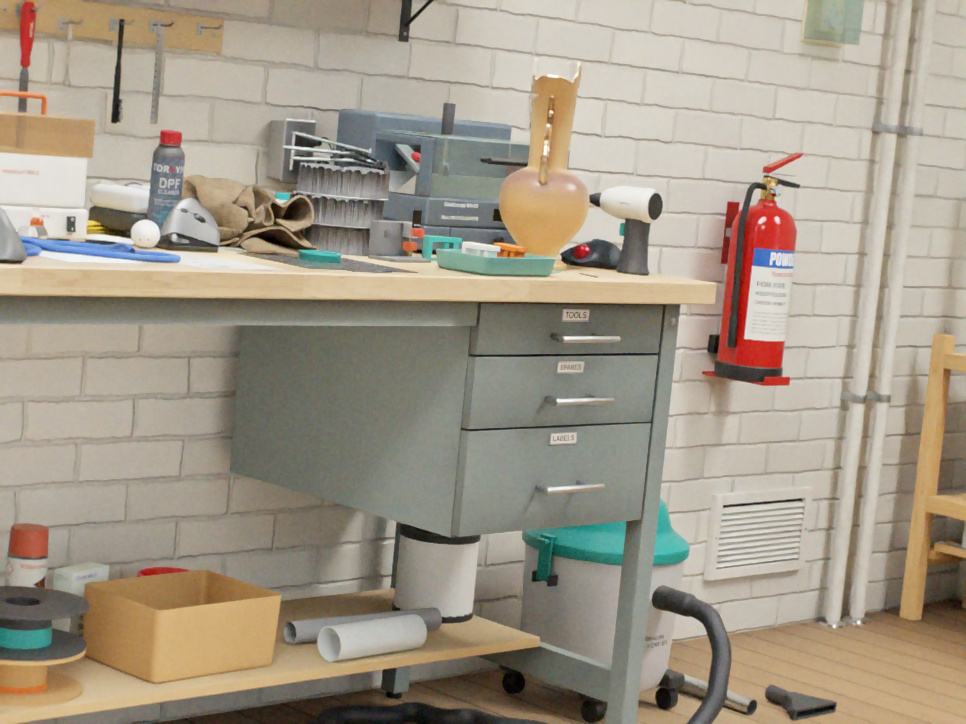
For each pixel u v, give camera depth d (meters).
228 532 3.947
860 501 5.328
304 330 3.683
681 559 4.214
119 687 3.315
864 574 5.283
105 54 3.611
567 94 3.573
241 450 3.811
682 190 4.688
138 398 3.762
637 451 3.687
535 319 3.464
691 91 4.660
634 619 3.744
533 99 3.596
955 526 5.645
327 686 4.175
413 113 4.110
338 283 3.094
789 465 5.104
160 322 2.954
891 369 5.230
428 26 4.104
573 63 4.394
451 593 3.941
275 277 3.012
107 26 3.591
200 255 3.174
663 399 3.711
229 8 3.774
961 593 5.680
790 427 5.084
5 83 3.487
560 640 4.182
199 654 3.403
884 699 4.568
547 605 4.195
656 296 3.582
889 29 5.124
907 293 5.336
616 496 3.666
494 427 3.435
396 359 3.514
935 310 5.433
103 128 3.630
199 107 3.761
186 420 3.842
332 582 4.144
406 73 4.083
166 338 3.785
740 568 5.004
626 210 3.684
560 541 4.163
